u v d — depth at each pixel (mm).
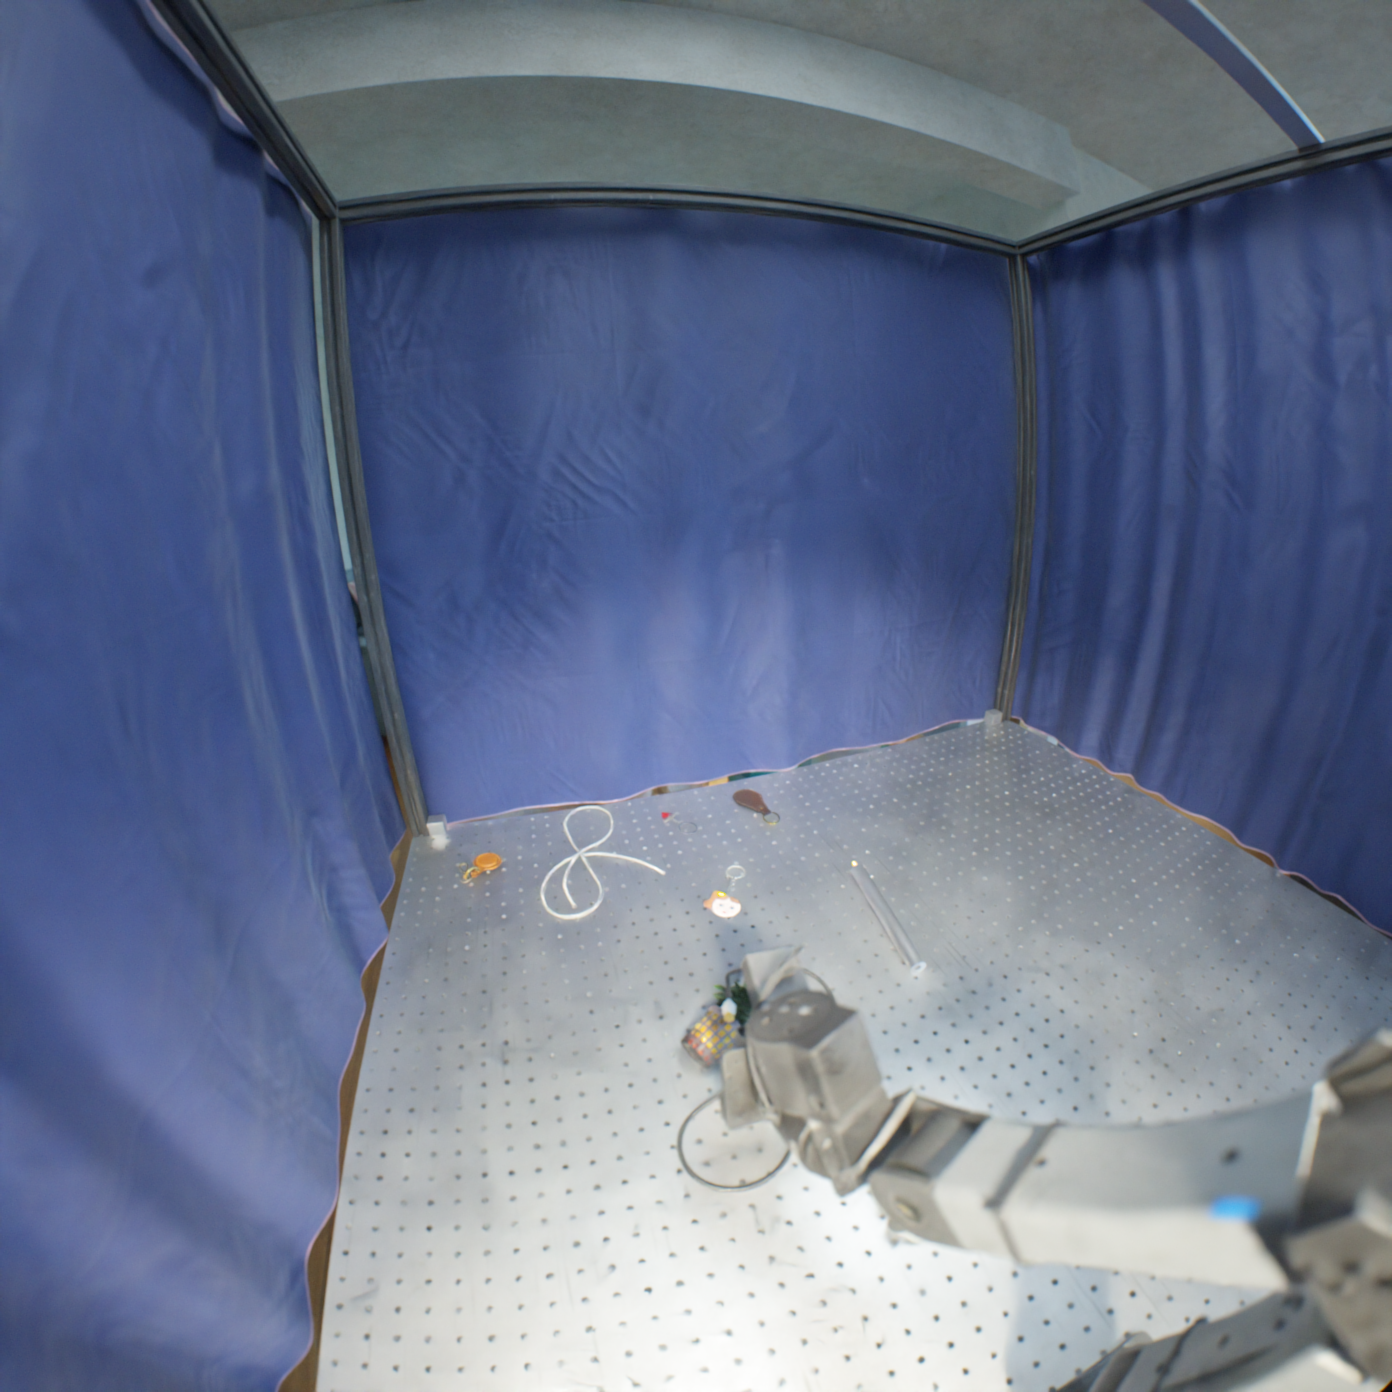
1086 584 844
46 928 171
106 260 249
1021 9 753
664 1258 259
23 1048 126
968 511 966
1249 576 520
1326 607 398
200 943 284
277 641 516
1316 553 410
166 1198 152
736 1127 302
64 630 224
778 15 974
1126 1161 96
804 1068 234
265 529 502
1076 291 738
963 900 605
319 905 490
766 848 783
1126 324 655
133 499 303
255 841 407
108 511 275
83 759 224
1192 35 200
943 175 1370
